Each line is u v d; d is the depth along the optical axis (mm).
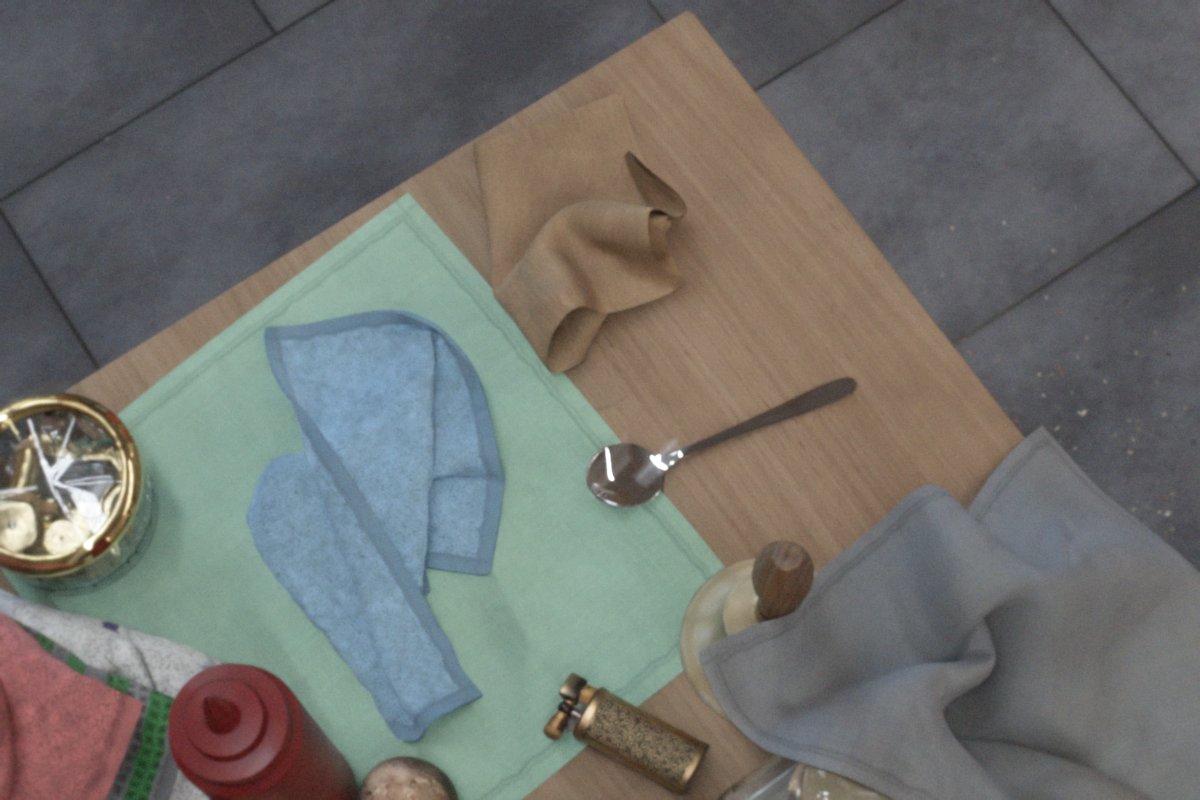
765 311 1169
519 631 1119
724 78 1214
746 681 1016
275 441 1157
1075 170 2113
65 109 2183
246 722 928
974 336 2064
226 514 1146
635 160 1146
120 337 2103
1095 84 2141
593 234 1145
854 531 1129
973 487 1133
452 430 1145
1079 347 2056
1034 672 1052
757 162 1197
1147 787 1079
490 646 1117
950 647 1053
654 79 1215
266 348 1165
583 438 1150
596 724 1085
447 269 1184
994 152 2123
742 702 1009
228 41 2199
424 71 2178
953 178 2116
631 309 1173
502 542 1134
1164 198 2100
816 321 1166
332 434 1139
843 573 1077
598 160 1186
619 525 1135
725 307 1171
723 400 1155
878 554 1075
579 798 1092
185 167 2157
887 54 2161
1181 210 2095
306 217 2134
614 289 1159
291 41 2195
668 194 1148
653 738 1081
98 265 2128
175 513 1147
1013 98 2140
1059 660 1049
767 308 1170
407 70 2179
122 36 2207
